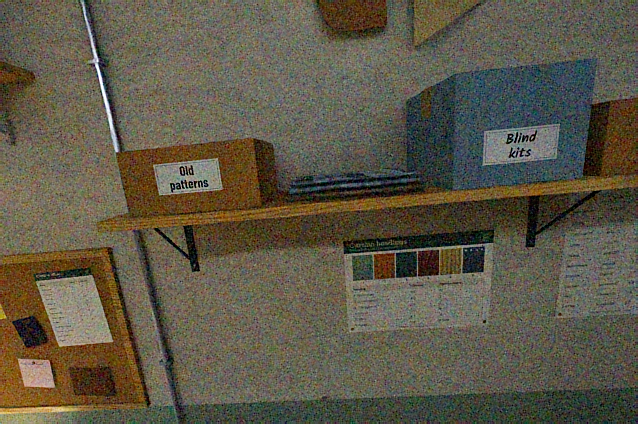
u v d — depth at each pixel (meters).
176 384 0.933
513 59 0.673
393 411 0.916
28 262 0.845
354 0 0.636
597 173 0.502
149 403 0.951
